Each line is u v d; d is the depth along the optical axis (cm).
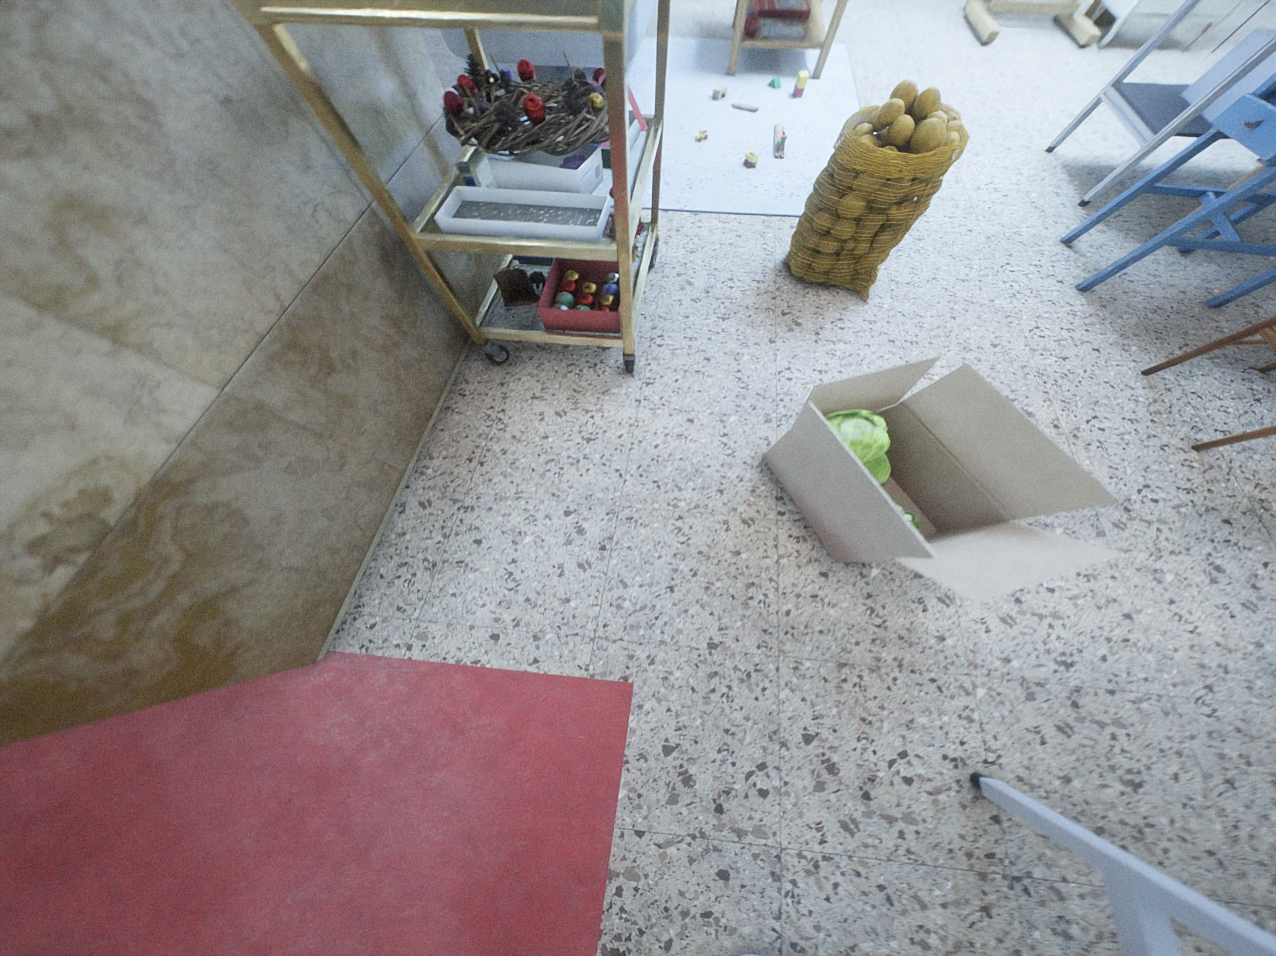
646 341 106.8
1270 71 105.8
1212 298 114.3
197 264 44.1
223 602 52.3
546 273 119.6
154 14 37.9
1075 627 73.7
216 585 51.1
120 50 36.1
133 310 39.5
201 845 59.7
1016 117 164.4
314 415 61.7
